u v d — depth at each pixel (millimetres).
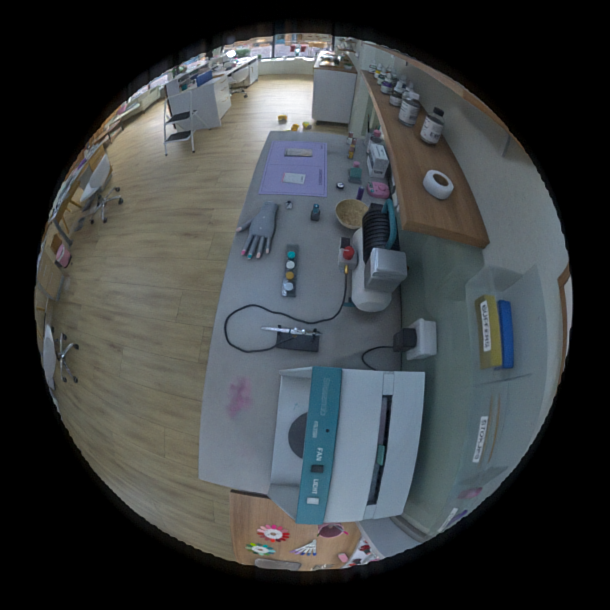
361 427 439
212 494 1260
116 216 2021
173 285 1766
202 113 2263
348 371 476
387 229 611
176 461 1329
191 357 1594
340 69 1662
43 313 1602
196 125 2324
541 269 206
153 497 1159
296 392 686
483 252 369
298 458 620
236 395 687
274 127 2470
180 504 1183
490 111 106
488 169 311
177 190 2104
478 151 327
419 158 404
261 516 549
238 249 845
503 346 254
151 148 2433
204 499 1235
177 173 2196
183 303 1721
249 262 829
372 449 423
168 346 1611
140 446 1332
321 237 868
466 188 386
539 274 213
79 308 1669
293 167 989
